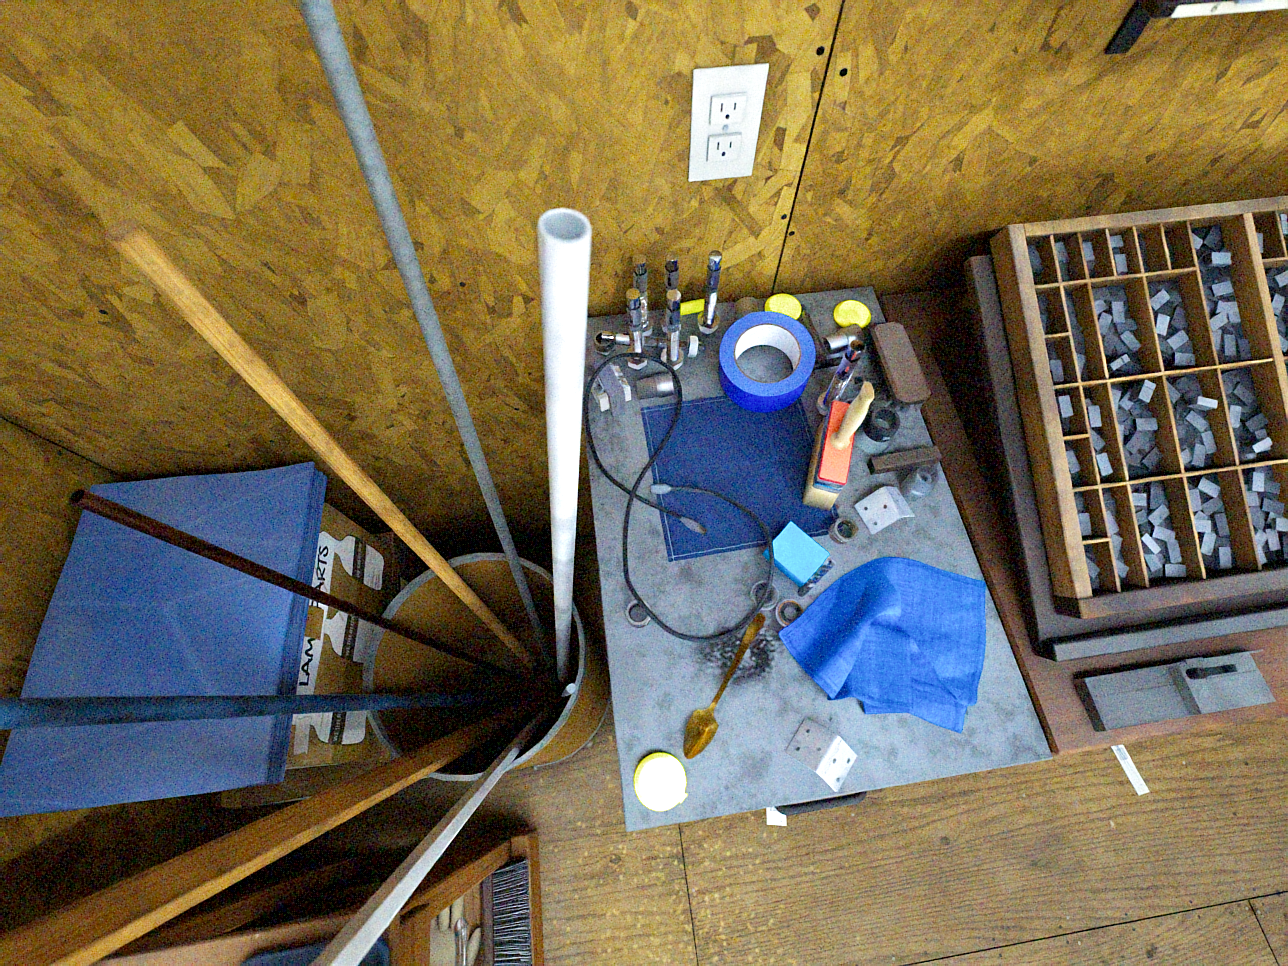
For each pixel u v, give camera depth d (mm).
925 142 624
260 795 1023
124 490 892
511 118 536
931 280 832
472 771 966
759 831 1313
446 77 496
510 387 917
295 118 508
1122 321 633
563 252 296
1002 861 1292
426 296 511
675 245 703
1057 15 524
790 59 525
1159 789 1353
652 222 667
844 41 517
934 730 576
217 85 476
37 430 842
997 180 685
